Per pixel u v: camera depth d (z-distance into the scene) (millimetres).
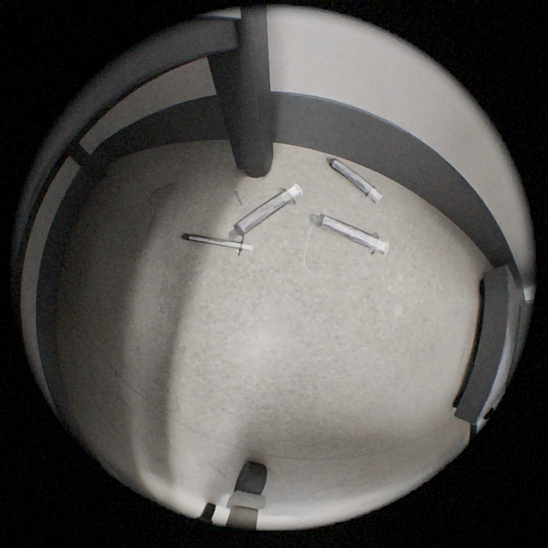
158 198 204
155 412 125
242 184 199
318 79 93
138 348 150
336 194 192
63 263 196
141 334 155
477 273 153
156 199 204
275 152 215
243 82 65
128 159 259
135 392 132
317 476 89
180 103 142
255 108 92
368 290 162
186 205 196
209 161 216
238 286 168
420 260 167
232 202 193
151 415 122
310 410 131
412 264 166
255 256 175
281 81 108
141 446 92
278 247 176
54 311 149
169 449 103
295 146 218
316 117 152
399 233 177
